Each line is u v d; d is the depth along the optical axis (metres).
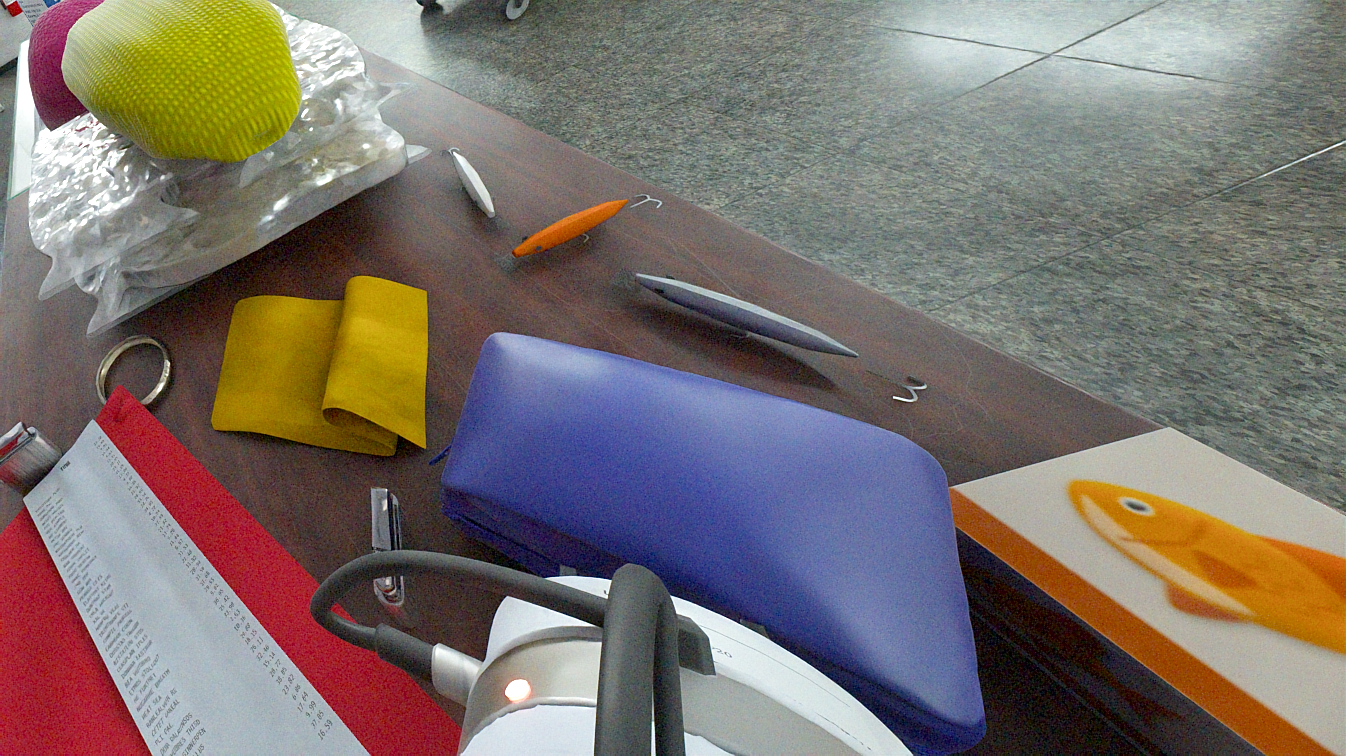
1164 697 0.135
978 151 0.963
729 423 0.174
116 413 0.389
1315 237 0.714
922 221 0.929
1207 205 0.782
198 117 0.342
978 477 0.192
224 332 0.411
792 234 1.010
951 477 0.195
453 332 0.324
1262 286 0.706
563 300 0.306
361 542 0.269
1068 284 0.792
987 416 0.201
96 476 0.370
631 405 0.188
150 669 0.270
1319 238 0.712
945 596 0.140
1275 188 0.762
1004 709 0.160
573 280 0.312
